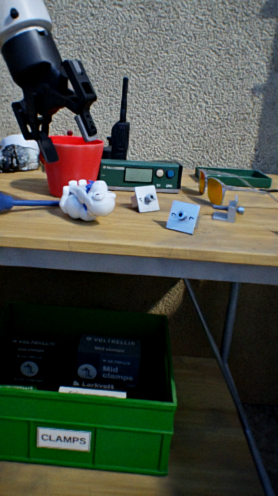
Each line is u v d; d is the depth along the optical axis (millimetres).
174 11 990
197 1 983
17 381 969
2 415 768
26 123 616
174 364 1114
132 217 628
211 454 849
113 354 951
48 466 797
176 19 995
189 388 1030
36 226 559
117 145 818
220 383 1056
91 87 538
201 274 566
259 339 1248
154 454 776
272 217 683
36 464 799
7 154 857
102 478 781
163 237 553
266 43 1008
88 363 961
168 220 588
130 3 987
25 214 605
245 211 706
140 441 770
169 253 525
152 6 988
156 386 1019
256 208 730
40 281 1203
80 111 541
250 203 761
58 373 992
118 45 1014
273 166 1095
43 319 1045
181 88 1041
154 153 1089
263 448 1154
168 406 740
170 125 1068
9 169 852
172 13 992
